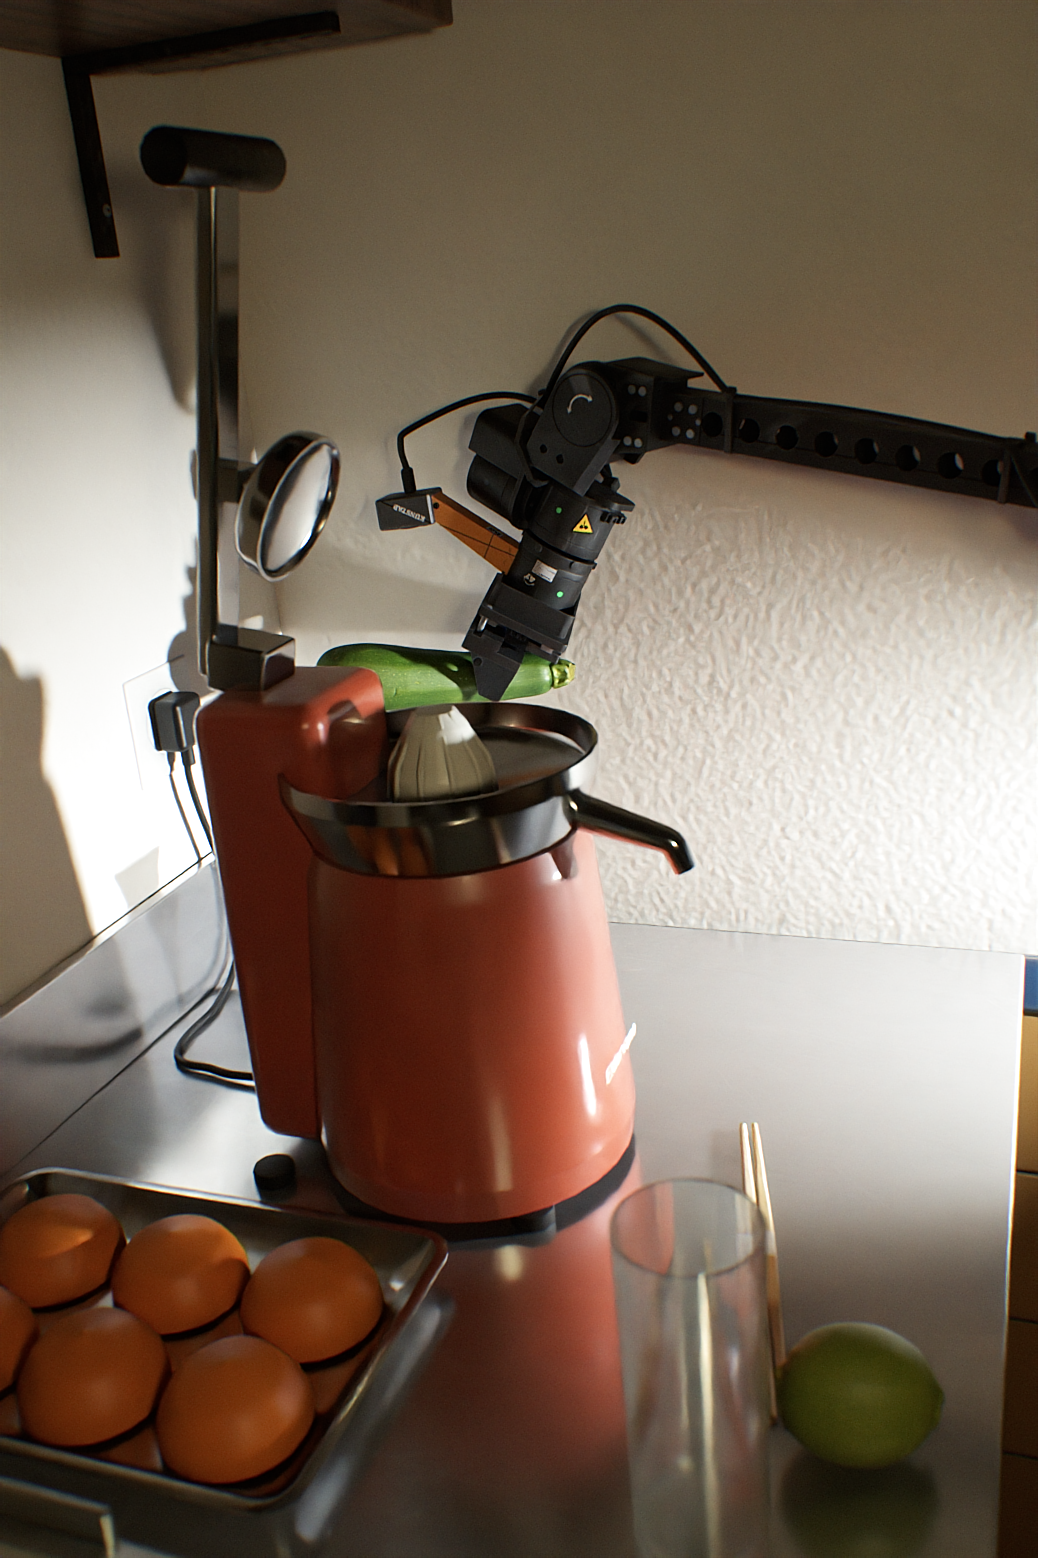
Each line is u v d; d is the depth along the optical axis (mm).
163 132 675
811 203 954
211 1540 612
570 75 978
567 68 977
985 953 1060
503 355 1064
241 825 804
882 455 859
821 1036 967
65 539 943
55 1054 933
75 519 952
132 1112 951
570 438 958
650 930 1147
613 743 1145
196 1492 613
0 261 874
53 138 915
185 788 1089
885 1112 875
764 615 1065
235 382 771
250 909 823
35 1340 730
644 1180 831
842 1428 593
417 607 1163
